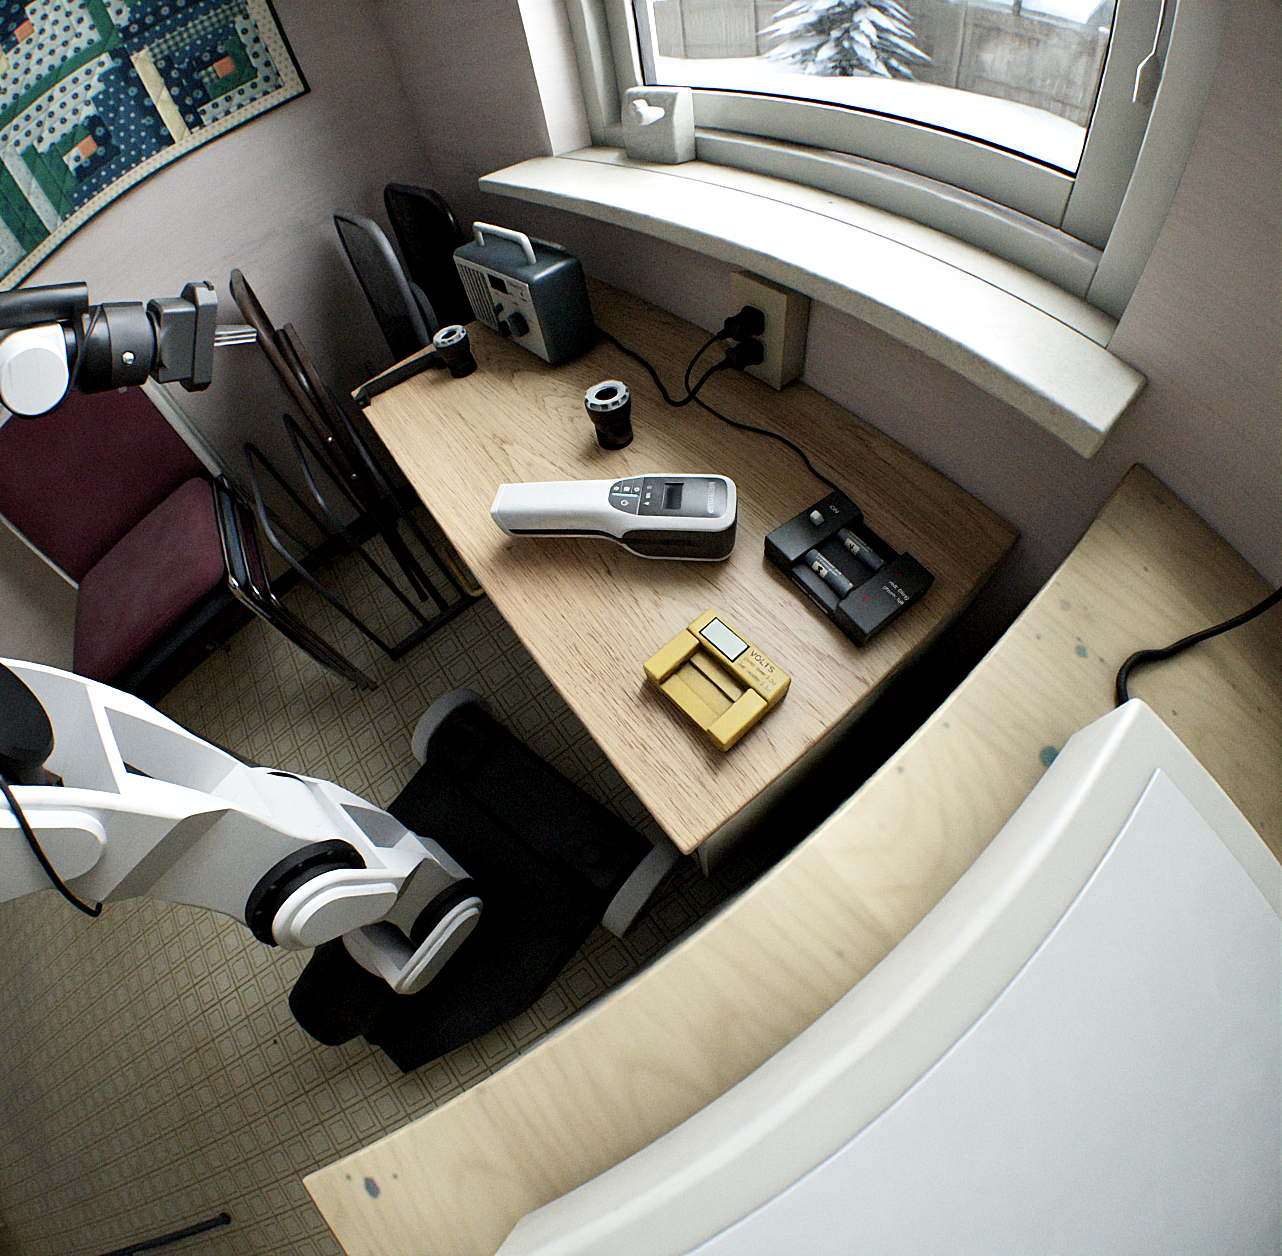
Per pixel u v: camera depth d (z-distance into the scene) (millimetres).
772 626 431
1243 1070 87
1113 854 141
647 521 429
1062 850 149
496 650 1306
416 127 843
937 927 168
